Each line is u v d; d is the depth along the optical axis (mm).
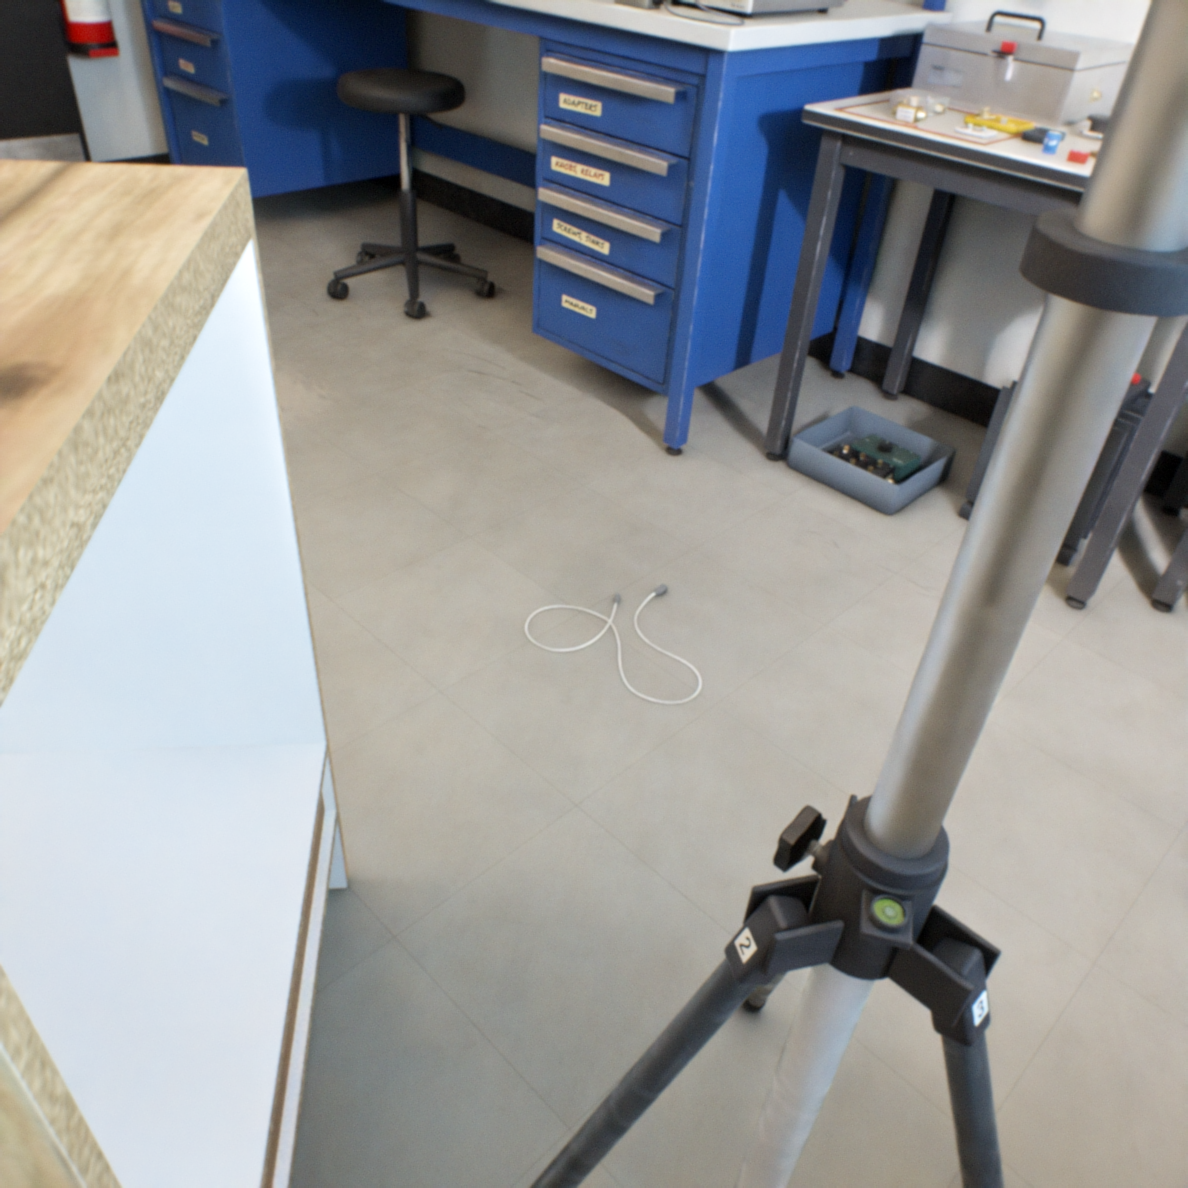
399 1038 1071
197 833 956
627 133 1921
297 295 2776
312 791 1007
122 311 497
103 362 449
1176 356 1509
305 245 3118
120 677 977
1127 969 1198
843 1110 1039
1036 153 1552
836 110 1728
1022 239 2150
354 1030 1075
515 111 3092
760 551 1882
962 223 2229
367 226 3311
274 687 1007
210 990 828
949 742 393
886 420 2209
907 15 1955
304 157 3151
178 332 547
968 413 2397
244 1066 779
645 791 1379
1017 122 1714
